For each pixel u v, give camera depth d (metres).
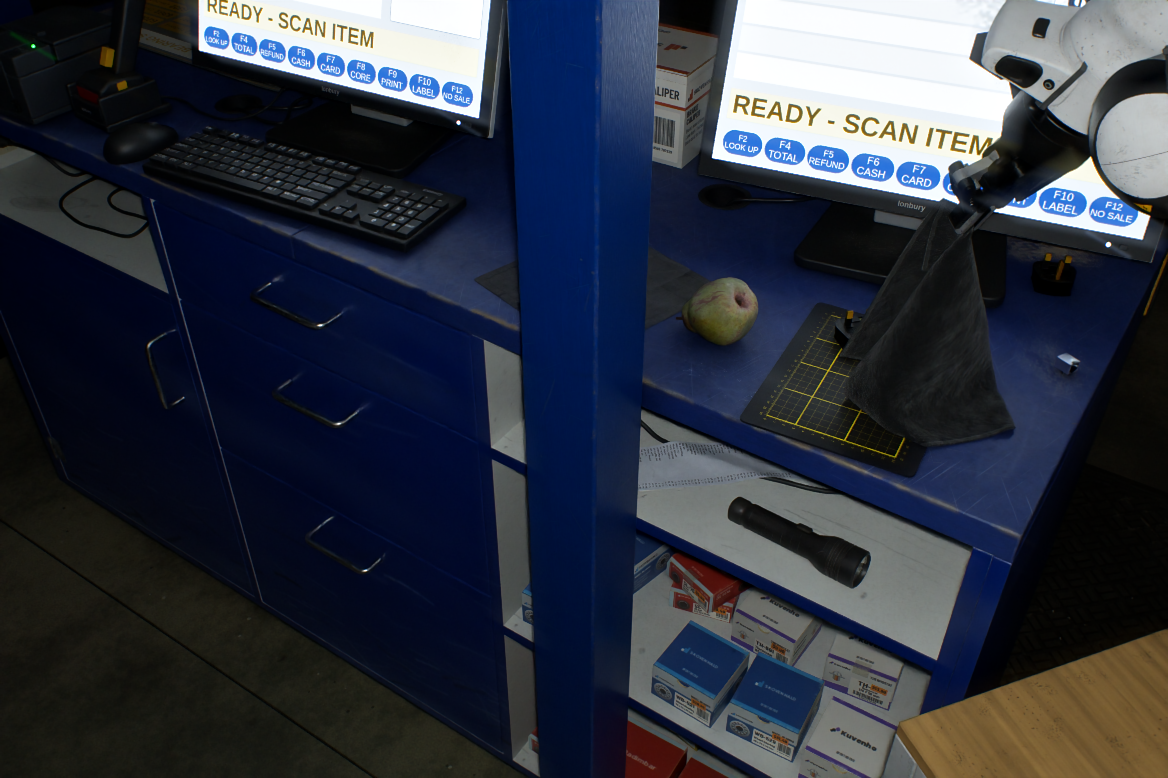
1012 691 0.930
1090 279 1.286
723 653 1.452
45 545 2.320
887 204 1.235
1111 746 0.888
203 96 1.694
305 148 1.524
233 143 1.516
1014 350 1.175
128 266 1.683
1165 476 2.497
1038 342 1.187
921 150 1.203
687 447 1.344
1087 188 1.152
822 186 1.257
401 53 1.408
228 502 1.888
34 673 2.062
